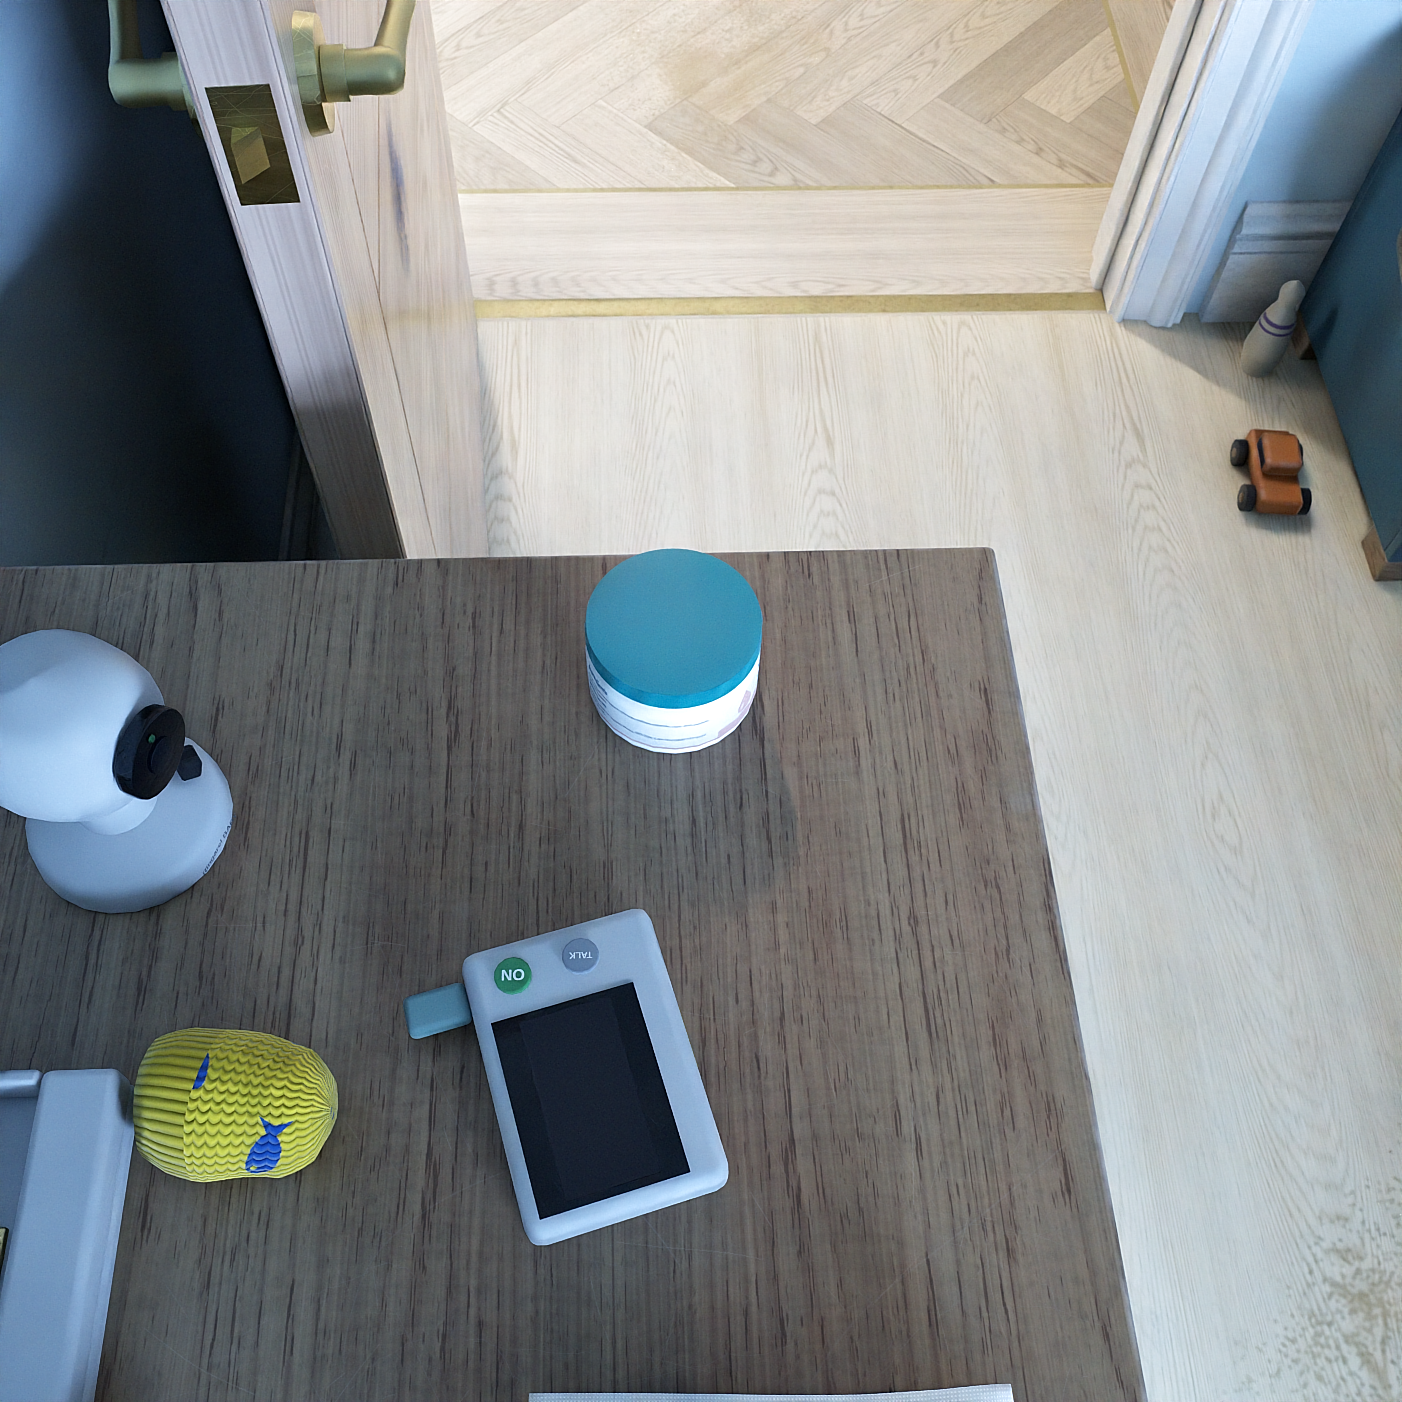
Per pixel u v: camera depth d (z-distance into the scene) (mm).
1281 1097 1430
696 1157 505
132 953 559
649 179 2080
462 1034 546
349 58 633
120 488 1038
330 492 815
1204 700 1660
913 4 2302
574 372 1889
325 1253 505
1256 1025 1466
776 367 1902
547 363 1896
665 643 576
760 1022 551
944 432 1853
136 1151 521
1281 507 1765
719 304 1954
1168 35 1724
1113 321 1960
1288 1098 1429
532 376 1884
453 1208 514
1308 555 1768
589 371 1891
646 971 539
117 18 645
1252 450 1804
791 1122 532
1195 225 1808
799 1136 530
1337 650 1699
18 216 875
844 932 570
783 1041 548
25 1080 503
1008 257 2017
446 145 1598
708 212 2048
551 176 2078
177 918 566
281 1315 495
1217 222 1813
